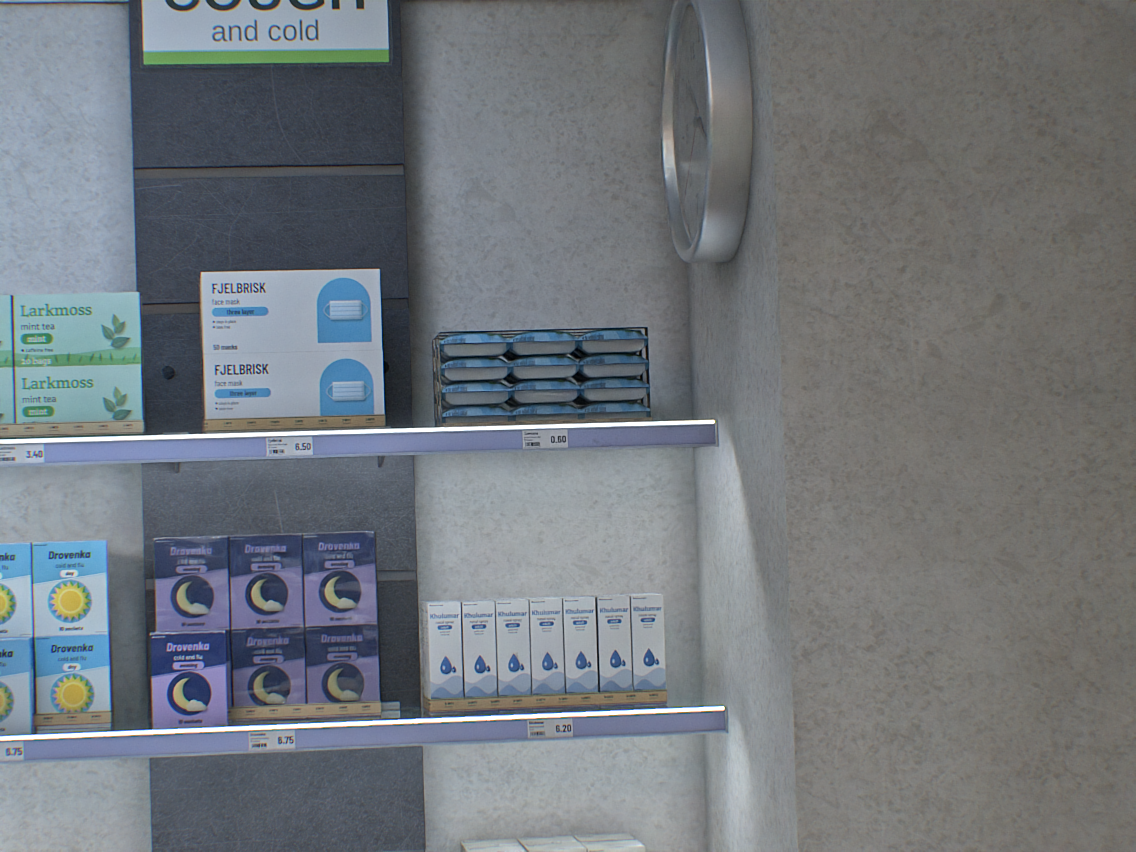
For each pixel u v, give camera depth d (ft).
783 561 9.057
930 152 9.094
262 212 10.174
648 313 10.617
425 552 10.474
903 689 9.021
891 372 9.052
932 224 9.087
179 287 10.125
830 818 8.975
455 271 10.525
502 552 10.512
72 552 9.755
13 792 10.243
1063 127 9.156
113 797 10.290
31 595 9.731
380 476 10.199
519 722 9.676
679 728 9.749
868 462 9.031
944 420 9.070
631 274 10.614
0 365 9.569
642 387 9.907
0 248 10.304
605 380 9.916
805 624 8.986
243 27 10.167
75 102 10.358
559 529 10.544
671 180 10.230
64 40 10.361
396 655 10.184
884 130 9.076
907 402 9.055
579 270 10.588
